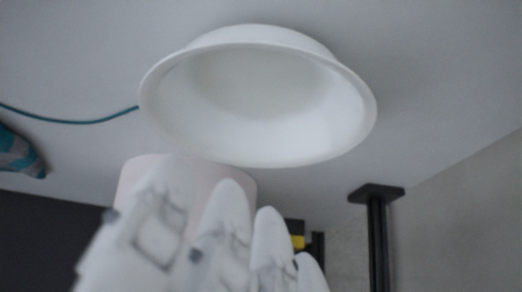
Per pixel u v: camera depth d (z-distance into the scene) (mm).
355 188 476
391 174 423
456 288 581
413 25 205
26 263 598
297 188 490
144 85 203
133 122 345
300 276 108
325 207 567
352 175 433
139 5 205
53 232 634
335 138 265
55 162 470
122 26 222
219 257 71
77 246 634
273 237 101
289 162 296
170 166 79
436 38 212
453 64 233
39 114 342
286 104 281
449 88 258
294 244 623
